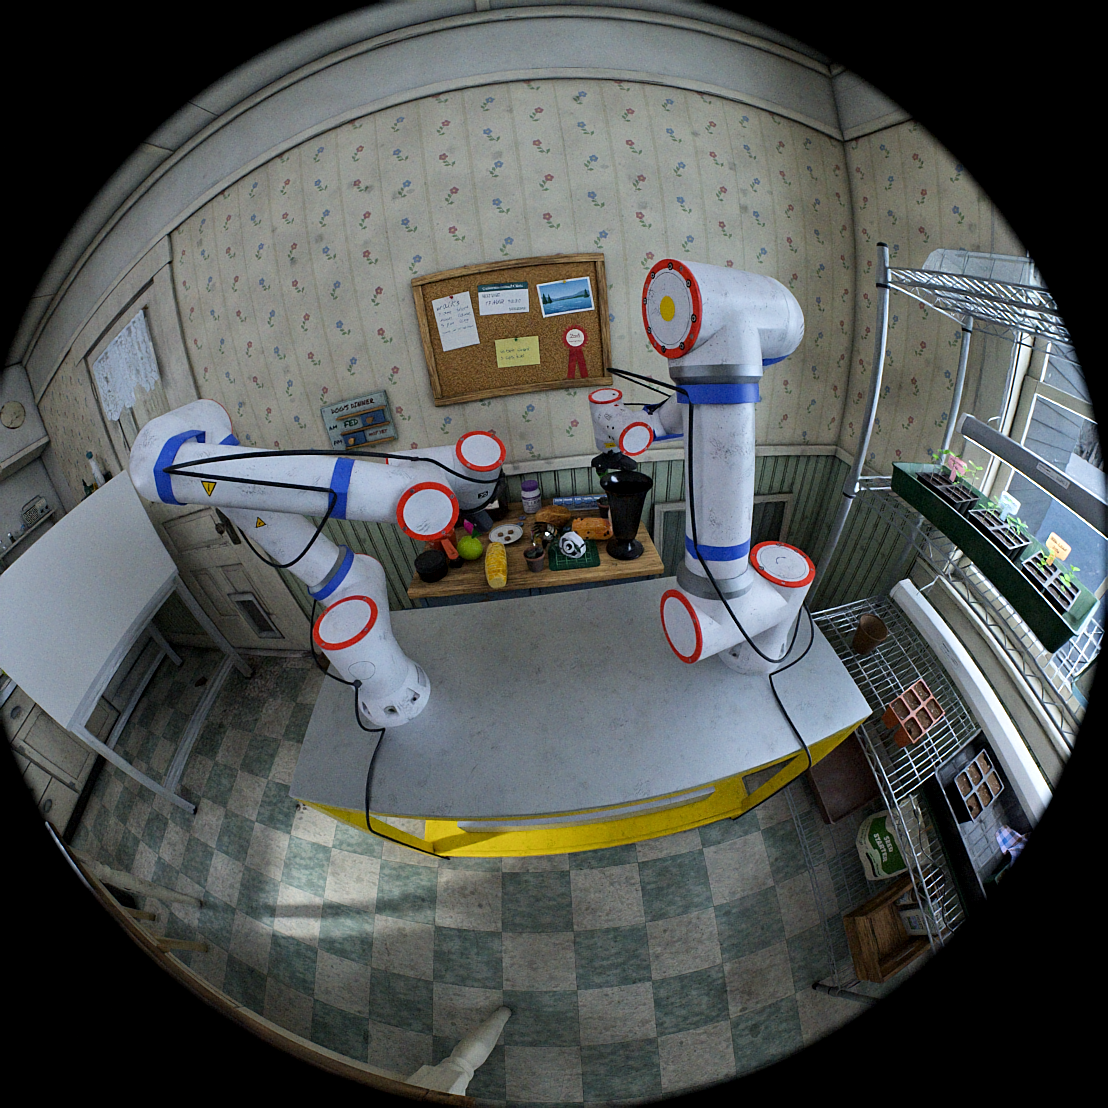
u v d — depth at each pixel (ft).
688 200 2.123
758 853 2.499
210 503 0.986
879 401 2.662
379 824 2.036
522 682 2.036
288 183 1.670
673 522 4.267
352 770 1.579
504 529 3.503
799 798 2.869
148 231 1.288
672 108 1.440
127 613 2.650
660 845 2.894
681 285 0.920
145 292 1.799
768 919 1.793
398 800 1.450
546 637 2.306
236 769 3.609
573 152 1.878
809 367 3.058
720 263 2.499
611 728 1.726
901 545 2.660
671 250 2.470
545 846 2.738
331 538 4.234
